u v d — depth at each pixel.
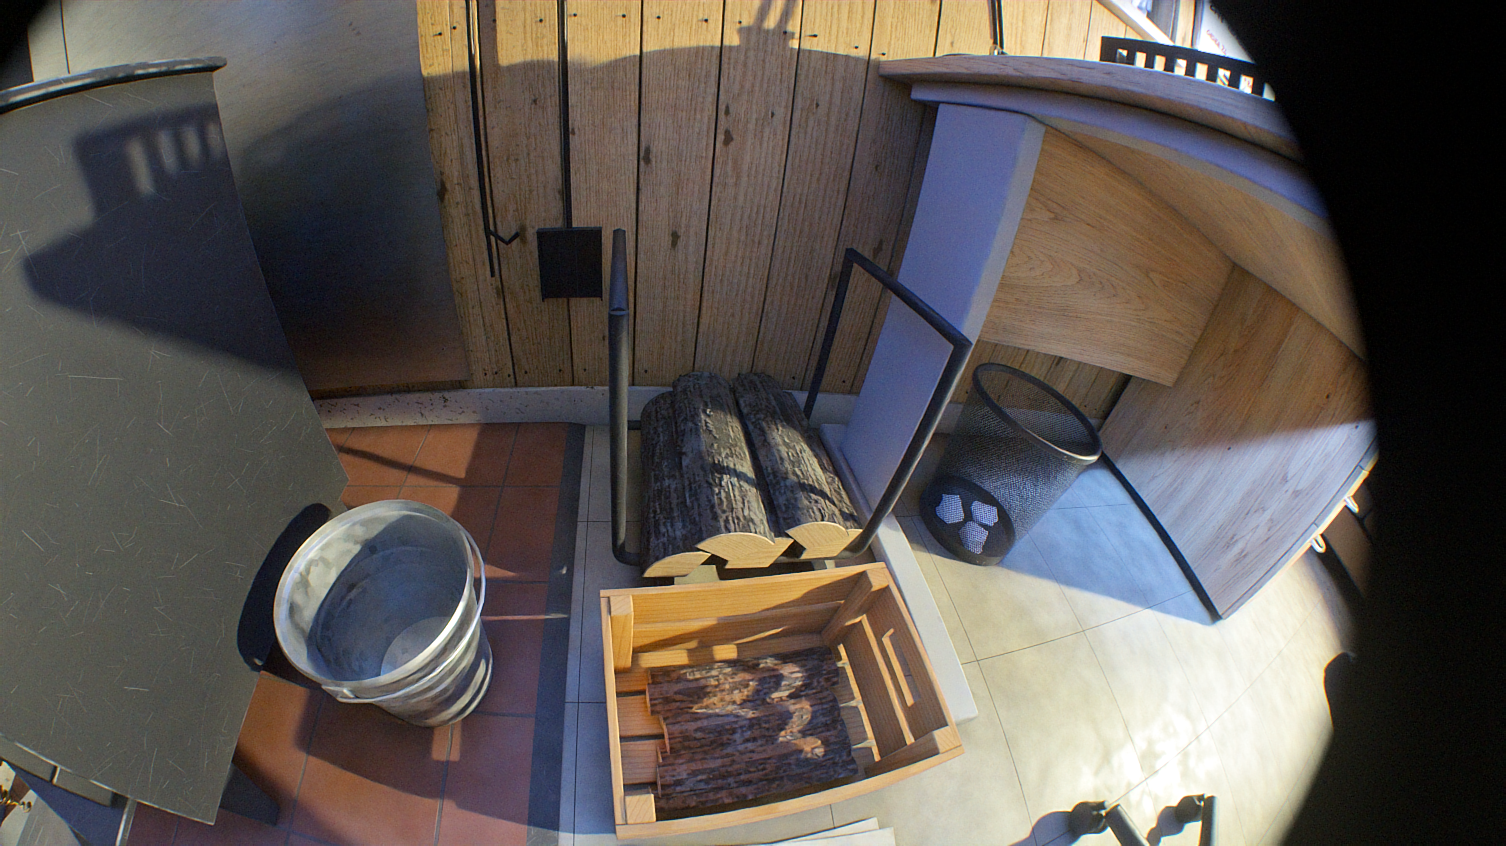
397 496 0.767
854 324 0.784
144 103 0.161
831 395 0.887
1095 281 0.505
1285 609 0.418
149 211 0.211
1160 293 0.484
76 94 0.095
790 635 0.576
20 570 0.125
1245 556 0.411
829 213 0.639
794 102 0.517
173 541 0.282
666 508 0.604
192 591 0.301
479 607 0.400
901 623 0.433
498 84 0.499
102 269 0.180
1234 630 0.448
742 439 0.659
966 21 0.366
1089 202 0.414
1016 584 0.635
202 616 0.309
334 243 0.618
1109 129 0.181
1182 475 0.615
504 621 0.599
